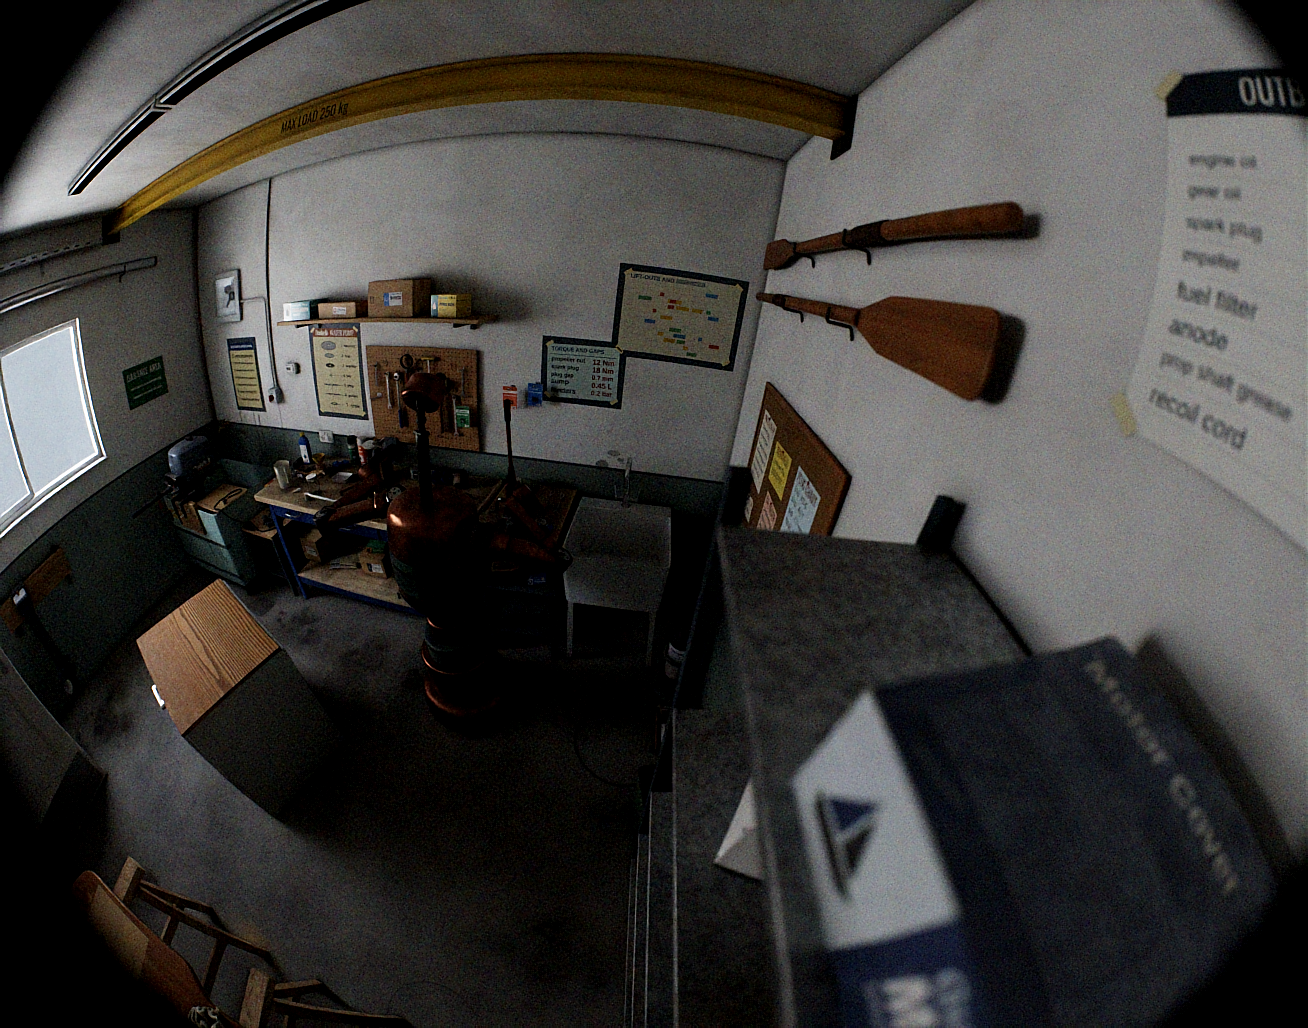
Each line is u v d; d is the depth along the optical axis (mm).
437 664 1673
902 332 646
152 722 901
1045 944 51
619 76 905
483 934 943
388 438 2285
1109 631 260
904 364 638
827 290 1148
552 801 1594
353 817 1191
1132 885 53
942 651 357
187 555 1858
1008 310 445
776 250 1581
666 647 2231
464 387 2175
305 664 1803
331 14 330
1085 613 296
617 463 2437
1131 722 137
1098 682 172
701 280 1968
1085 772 117
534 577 2174
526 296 1981
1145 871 55
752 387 2059
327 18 365
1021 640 379
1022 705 163
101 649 884
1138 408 250
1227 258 115
